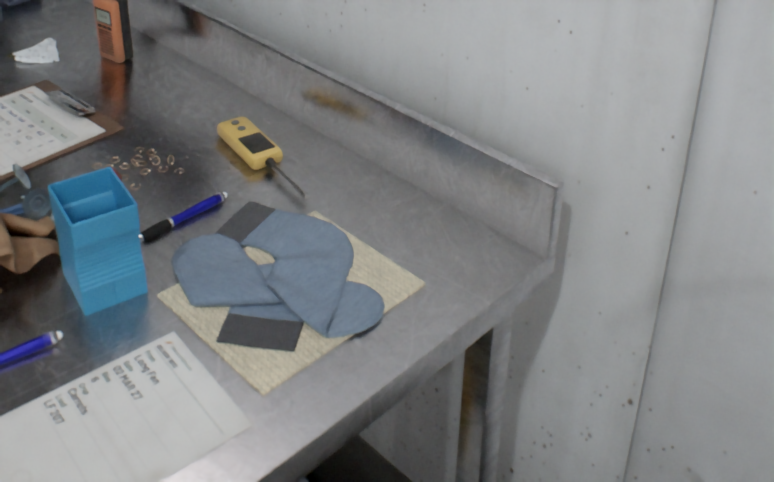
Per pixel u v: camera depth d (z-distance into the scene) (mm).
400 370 778
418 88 1109
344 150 1148
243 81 1308
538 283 931
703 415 906
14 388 749
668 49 824
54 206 848
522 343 1092
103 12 1374
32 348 783
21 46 1461
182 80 1344
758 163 784
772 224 790
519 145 1004
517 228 954
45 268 907
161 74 1364
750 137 784
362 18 1155
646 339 938
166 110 1250
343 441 737
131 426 712
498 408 1025
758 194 792
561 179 969
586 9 883
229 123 1172
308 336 813
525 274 908
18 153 1122
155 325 829
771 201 784
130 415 723
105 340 808
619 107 884
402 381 780
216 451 691
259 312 839
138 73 1366
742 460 883
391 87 1149
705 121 814
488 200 977
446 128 1012
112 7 1358
